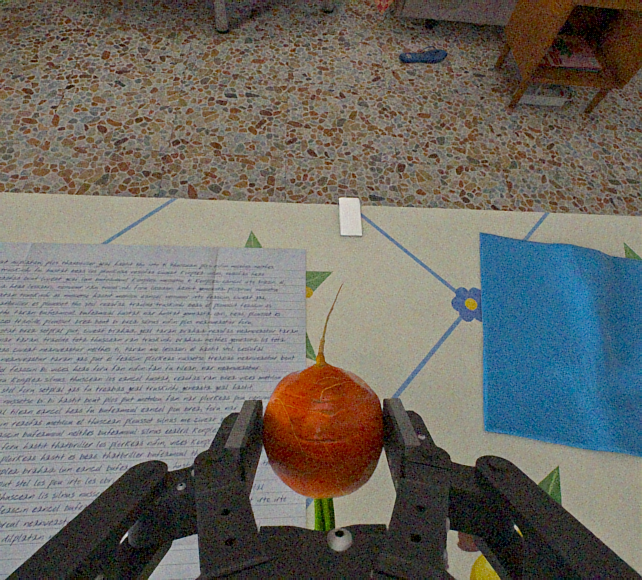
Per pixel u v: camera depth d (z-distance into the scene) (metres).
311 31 1.729
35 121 1.337
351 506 0.250
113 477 0.244
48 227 0.320
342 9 1.833
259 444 0.154
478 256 0.349
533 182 1.439
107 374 0.272
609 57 1.569
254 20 1.725
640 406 0.298
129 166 1.288
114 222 0.328
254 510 0.244
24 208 0.326
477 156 1.472
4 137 1.293
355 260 0.335
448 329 0.314
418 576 0.070
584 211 1.399
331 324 0.306
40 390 0.263
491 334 0.314
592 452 0.281
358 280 0.326
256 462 0.147
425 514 0.088
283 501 0.248
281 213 0.350
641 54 1.424
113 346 0.281
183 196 1.255
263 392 0.277
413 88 1.619
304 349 0.294
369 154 1.421
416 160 1.431
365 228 0.352
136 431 0.258
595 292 0.330
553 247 0.357
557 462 0.276
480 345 0.310
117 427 0.258
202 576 0.074
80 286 0.299
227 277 0.315
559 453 0.279
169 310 0.298
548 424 0.285
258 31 1.691
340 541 0.087
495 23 1.743
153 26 1.635
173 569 0.227
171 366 0.279
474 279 0.338
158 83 1.482
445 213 0.368
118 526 0.093
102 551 0.088
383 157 1.421
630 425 0.289
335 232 0.346
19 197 0.330
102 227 0.325
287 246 0.335
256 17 1.736
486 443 0.277
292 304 0.310
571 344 0.316
